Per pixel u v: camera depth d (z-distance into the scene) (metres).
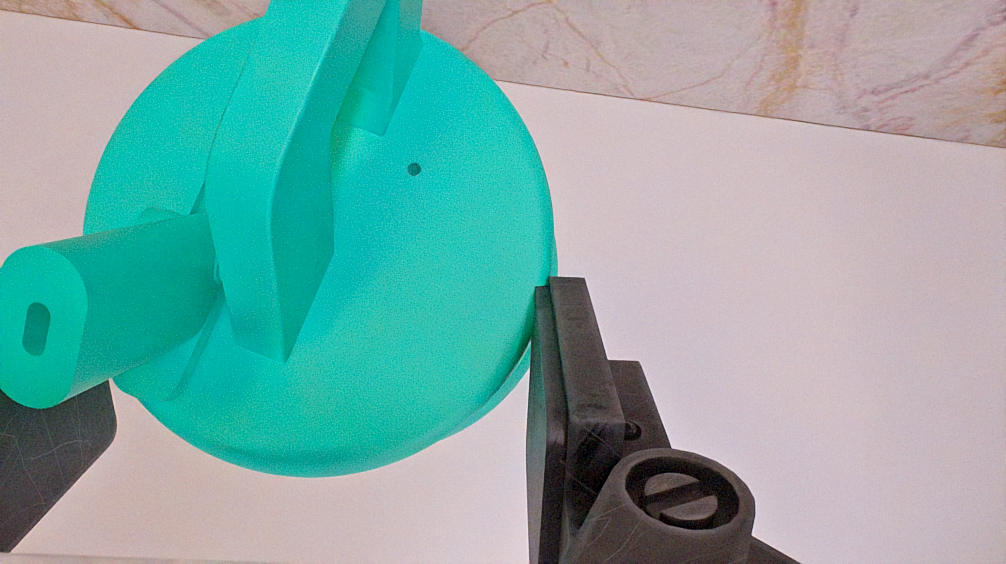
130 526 0.356
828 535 0.369
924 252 0.406
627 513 0.054
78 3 0.396
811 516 0.371
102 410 0.104
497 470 0.369
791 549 0.367
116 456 0.363
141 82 0.408
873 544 0.369
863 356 0.391
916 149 0.420
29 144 0.397
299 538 0.358
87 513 0.356
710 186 0.409
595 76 0.400
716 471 0.060
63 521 0.355
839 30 0.332
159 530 0.356
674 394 0.382
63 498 0.357
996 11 0.306
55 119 0.401
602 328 0.388
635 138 0.414
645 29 0.350
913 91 0.375
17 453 0.086
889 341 0.393
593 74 0.398
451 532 0.361
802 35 0.339
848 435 0.381
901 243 0.406
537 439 0.078
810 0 0.313
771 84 0.385
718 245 0.401
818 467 0.376
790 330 0.392
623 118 0.416
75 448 0.098
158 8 0.390
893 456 0.379
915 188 0.414
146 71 0.410
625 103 0.418
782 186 0.411
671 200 0.406
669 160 0.412
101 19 0.410
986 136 0.412
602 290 0.393
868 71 0.362
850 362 0.390
